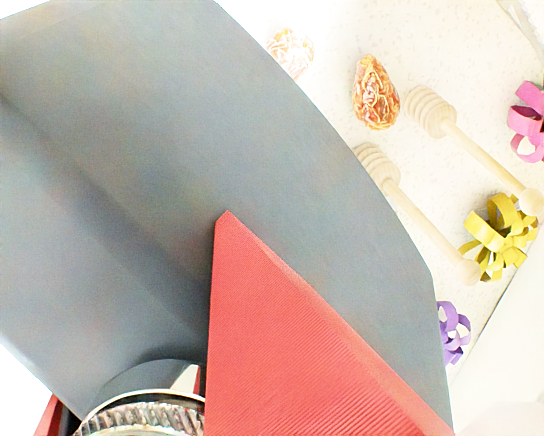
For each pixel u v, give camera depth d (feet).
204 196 0.294
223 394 0.184
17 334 0.255
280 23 1.206
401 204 1.309
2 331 0.255
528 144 1.595
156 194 0.265
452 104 1.446
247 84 0.434
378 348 0.352
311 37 1.243
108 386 0.236
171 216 0.263
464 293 1.774
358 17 1.258
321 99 1.318
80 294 0.246
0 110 0.229
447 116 1.339
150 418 0.209
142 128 0.292
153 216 0.254
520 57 1.453
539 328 1.728
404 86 1.376
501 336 1.826
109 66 0.308
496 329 1.843
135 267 0.240
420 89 1.380
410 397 0.182
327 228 0.389
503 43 1.416
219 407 0.181
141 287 0.242
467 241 1.672
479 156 1.246
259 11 1.180
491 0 1.350
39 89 0.253
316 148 0.464
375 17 1.272
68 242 0.239
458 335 1.705
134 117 0.293
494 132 1.533
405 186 1.510
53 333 0.253
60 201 0.234
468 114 1.477
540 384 1.705
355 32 1.272
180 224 0.265
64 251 0.240
